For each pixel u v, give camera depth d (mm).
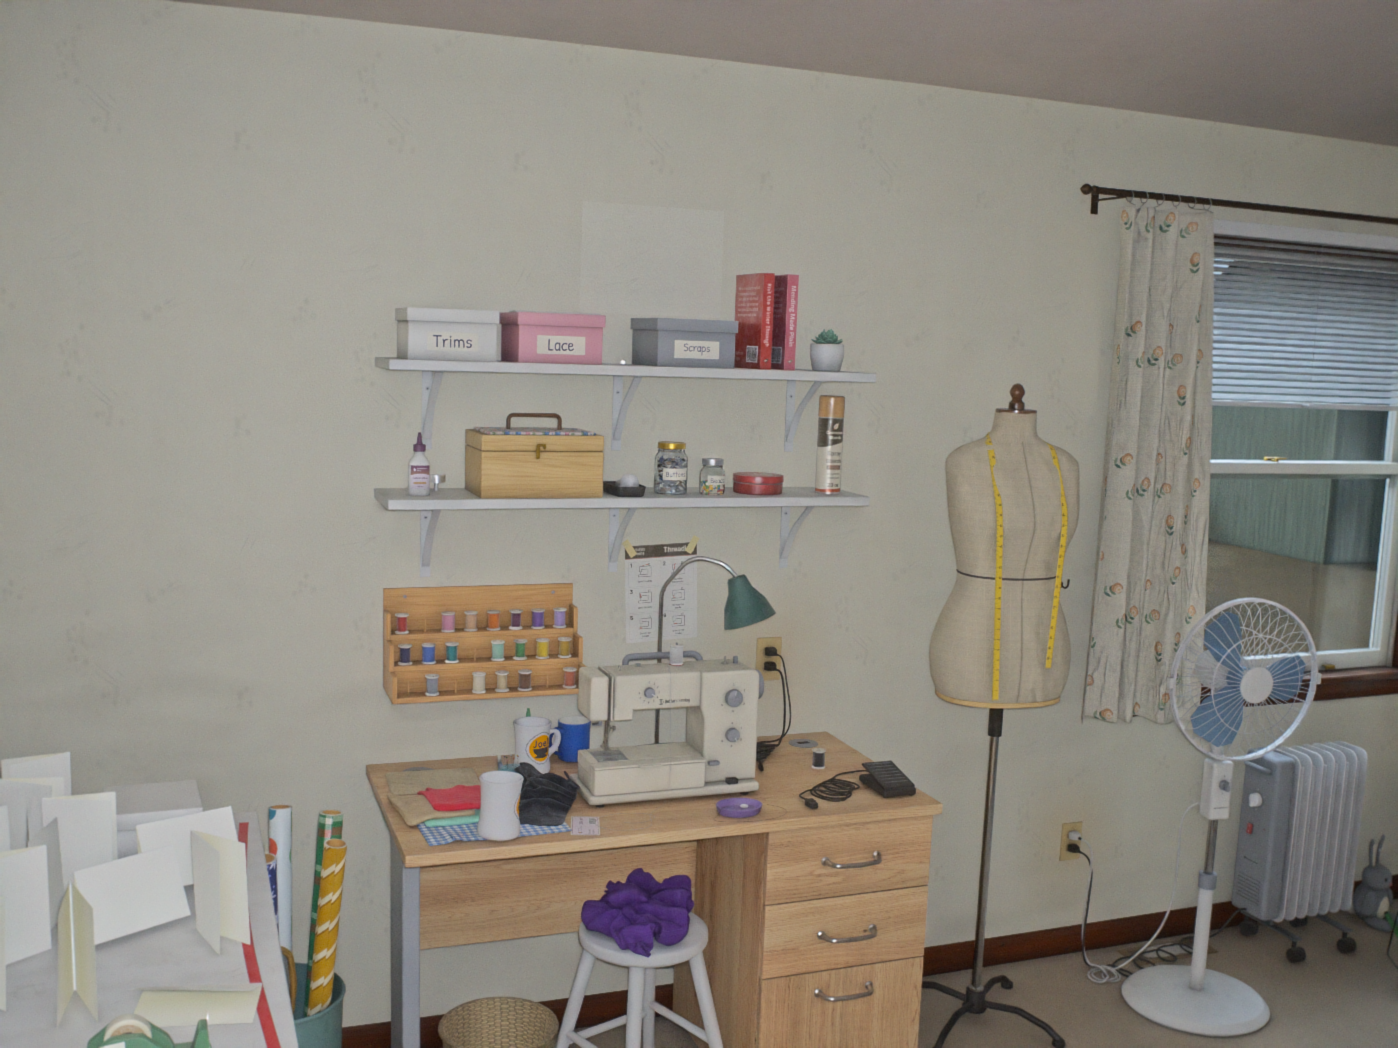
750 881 3050
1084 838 4022
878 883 3073
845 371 3417
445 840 2734
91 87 2820
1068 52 3052
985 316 3659
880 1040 3135
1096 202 3732
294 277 3019
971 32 2904
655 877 3338
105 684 2993
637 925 2922
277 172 2976
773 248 3416
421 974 3347
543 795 2942
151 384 2944
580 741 3276
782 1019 3033
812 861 3003
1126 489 3746
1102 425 3842
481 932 3197
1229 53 2978
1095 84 3398
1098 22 2762
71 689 2969
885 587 3663
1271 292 3947
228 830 2138
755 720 3094
